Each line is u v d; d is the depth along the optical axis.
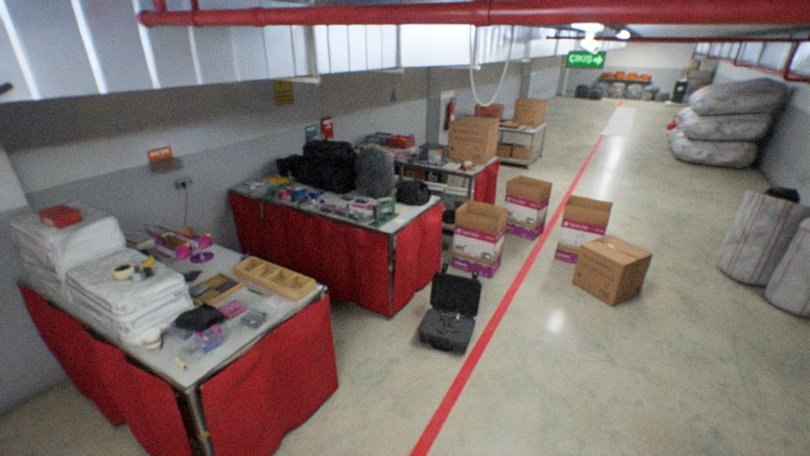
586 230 4.564
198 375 1.918
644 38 4.367
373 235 3.469
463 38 2.971
